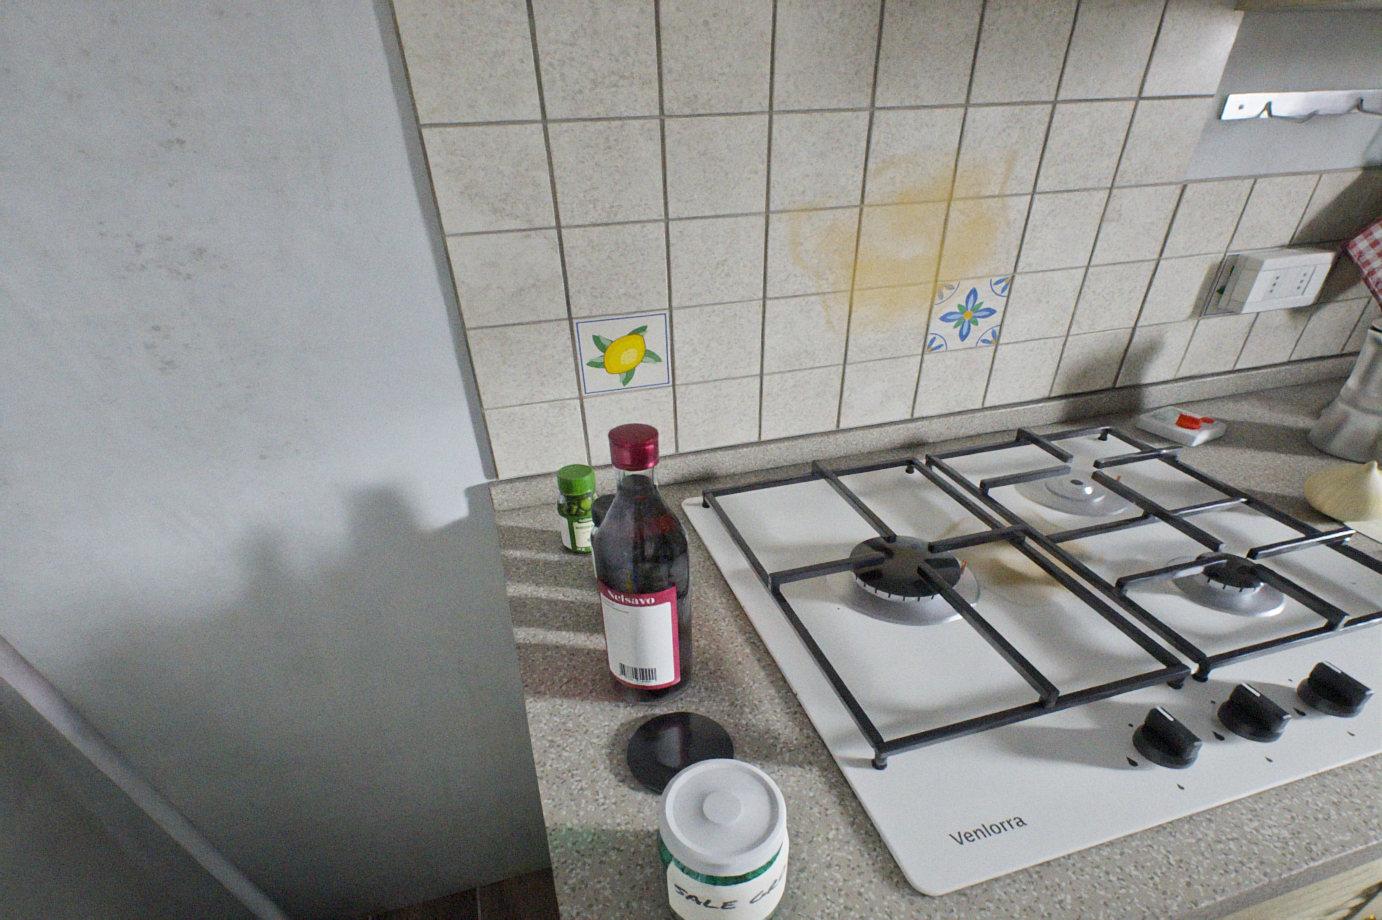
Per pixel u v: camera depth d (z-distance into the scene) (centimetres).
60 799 87.8
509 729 106.2
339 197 62.3
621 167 66.3
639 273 72.3
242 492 74.6
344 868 114.1
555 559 74.3
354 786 104.1
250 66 55.5
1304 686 54.6
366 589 85.3
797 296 79.1
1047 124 75.7
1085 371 97.1
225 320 65.2
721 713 56.0
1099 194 82.2
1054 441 94.3
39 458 67.3
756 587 68.9
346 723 96.7
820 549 74.1
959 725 51.2
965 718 54.4
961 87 70.9
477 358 72.6
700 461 86.6
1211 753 51.2
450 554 85.9
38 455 67.1
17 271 58.8
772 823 38.1
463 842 118.3
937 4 66.1
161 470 71.0
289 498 76.4
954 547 68.4
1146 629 62.6
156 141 56.6
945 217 78.8
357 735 98.5
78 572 74.5
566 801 49.4
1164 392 102.6
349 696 94.2
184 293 63.0
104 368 64.5
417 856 117.5
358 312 67.9
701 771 41.0
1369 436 86.7
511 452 79.6
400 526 81.7
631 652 52.9
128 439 68.5
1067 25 70.4
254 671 87.7
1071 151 78.2
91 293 61.1
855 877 44.3
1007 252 83.1
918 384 90.5
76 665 80.5
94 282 60.7
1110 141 78.8
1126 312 93.2
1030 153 77.0
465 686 98.5
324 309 66.9
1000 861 44.6
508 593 69.6
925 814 47.5
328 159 60.5
